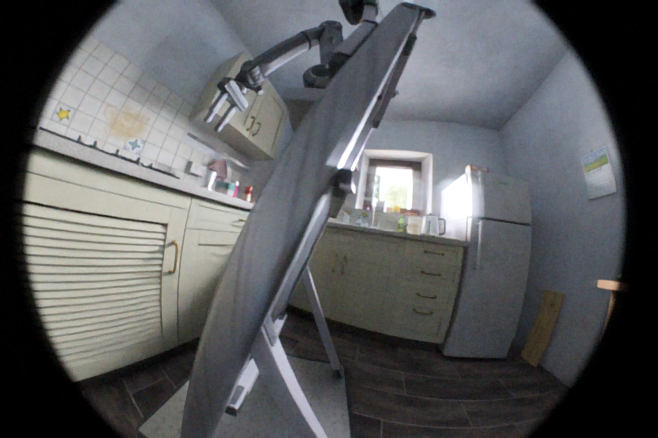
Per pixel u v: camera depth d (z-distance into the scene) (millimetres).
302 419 134
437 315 832
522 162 956
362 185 1841
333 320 1109
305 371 486
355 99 172
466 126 1415
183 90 703
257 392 346
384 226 1580
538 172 769
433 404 415
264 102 1098
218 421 131
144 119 546
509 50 479
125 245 315
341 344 914
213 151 1056
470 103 1128
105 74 261
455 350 714
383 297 978
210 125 881
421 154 1609
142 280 363
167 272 451
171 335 435
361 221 1564
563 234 522
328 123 169
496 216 774
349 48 187
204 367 137
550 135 586
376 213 1629
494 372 502
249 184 1485
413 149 1608
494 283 714
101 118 334
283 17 736
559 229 561
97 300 210
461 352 695
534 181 823
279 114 1319
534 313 625
